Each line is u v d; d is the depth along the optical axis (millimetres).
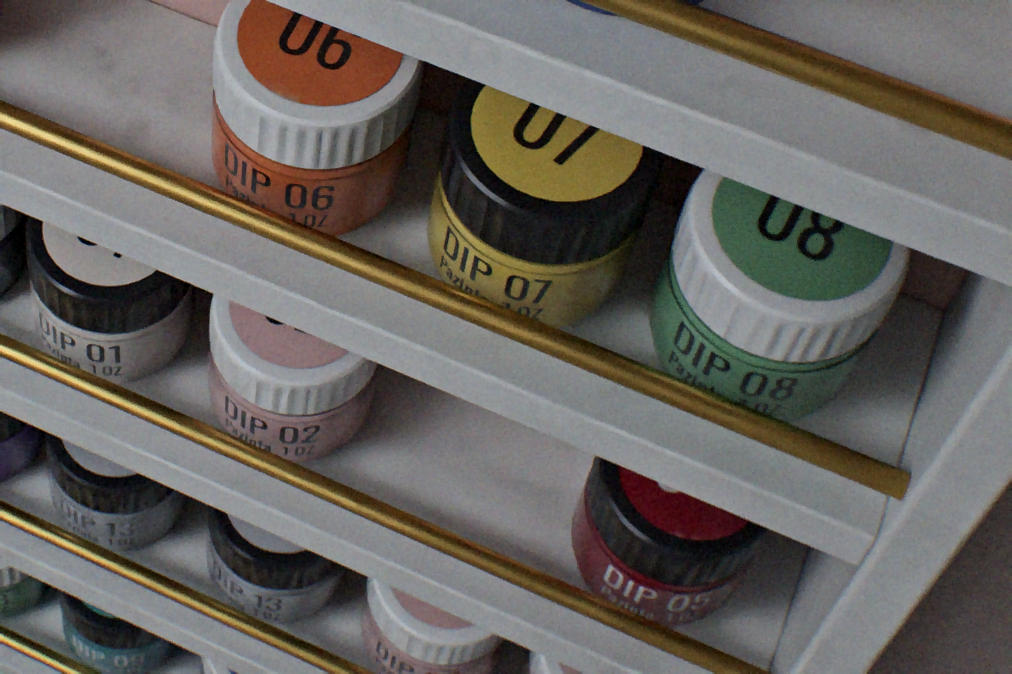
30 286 542
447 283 427
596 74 347
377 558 528
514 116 419
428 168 468
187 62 484
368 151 430
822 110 344
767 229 404
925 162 338
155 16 492
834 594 448
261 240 455
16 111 450
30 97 476
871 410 434
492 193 408
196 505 653
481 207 413
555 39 351
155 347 542
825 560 488
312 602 618
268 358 508
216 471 541
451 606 529
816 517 420
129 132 471
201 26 490
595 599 502
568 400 433
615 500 488
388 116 424
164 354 549
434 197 438
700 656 494
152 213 458
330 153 425
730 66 349
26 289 572
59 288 520
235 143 437
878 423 432
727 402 412
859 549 421
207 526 621
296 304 449
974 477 381
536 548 530
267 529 544
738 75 348
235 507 543
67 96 477
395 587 536
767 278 397
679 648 495
